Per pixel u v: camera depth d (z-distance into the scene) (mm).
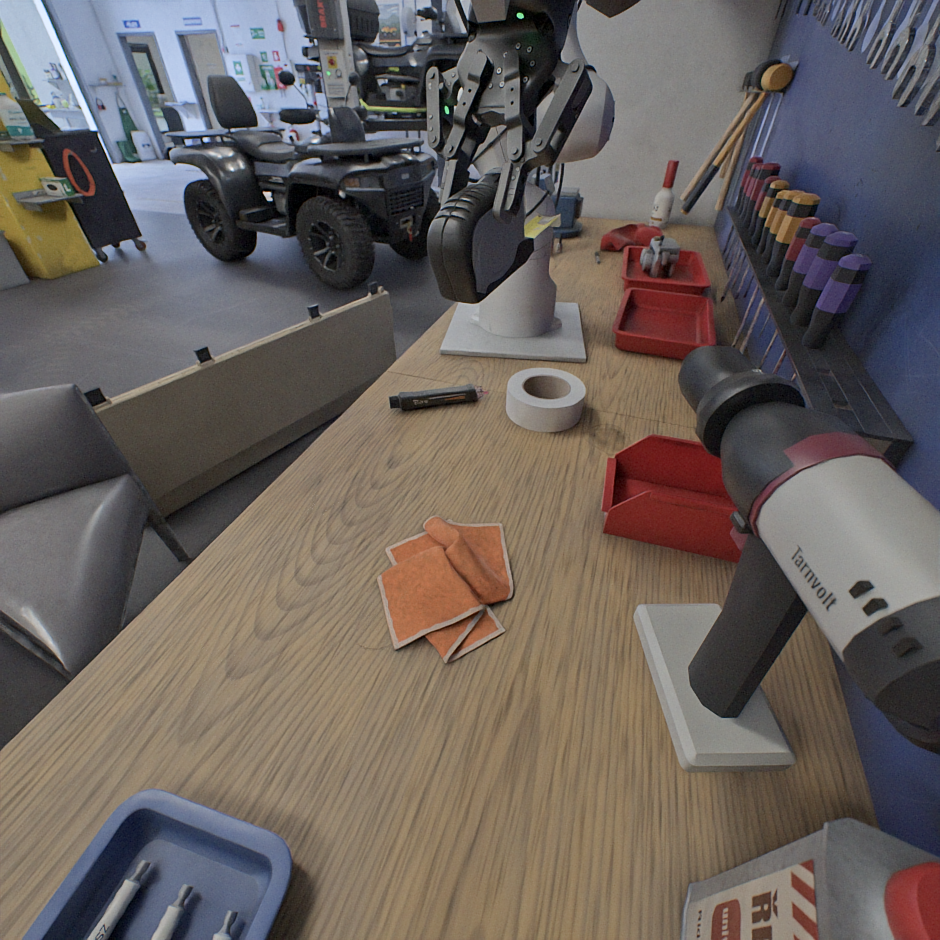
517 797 314
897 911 143
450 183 359
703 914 244
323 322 1971
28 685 824
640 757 333
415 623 403
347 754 334
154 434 1571
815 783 321
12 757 332
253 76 8362
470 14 321
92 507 1176
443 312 3369
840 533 168
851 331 484
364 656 392
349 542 489
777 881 188
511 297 825
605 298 1055
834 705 362
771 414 218
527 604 431
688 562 470
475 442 627
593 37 1405
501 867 286
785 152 897
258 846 275
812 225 552
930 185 405
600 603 433
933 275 373
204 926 263
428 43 5004
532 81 320
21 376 2610
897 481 174
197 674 379
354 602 432
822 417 204
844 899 155
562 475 575
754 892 202
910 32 433
